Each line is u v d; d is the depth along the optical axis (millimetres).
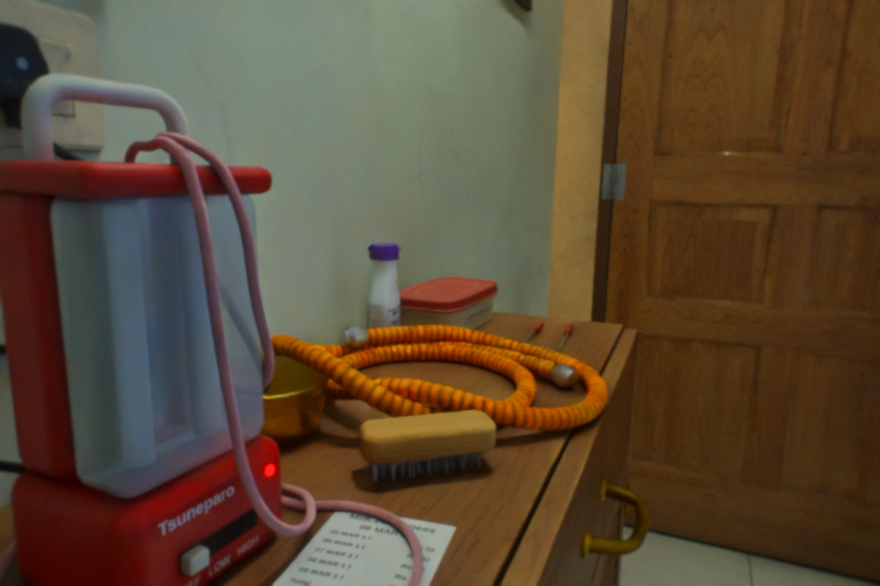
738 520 1795
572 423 503
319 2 664
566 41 1744
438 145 995
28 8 379
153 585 278
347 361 633
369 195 799
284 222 639
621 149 1739
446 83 1003
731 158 1641
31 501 292
